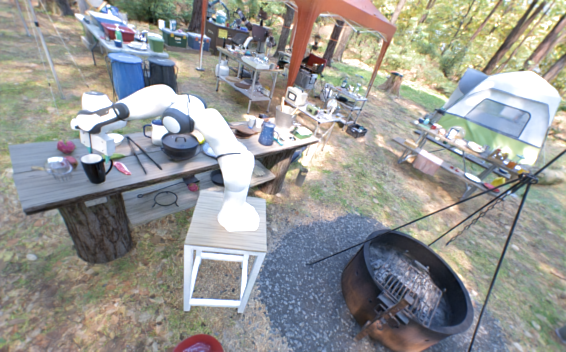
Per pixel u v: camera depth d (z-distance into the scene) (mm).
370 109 7218
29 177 1128
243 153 1066
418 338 1522
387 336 1623
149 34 5995
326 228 2506
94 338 1311
